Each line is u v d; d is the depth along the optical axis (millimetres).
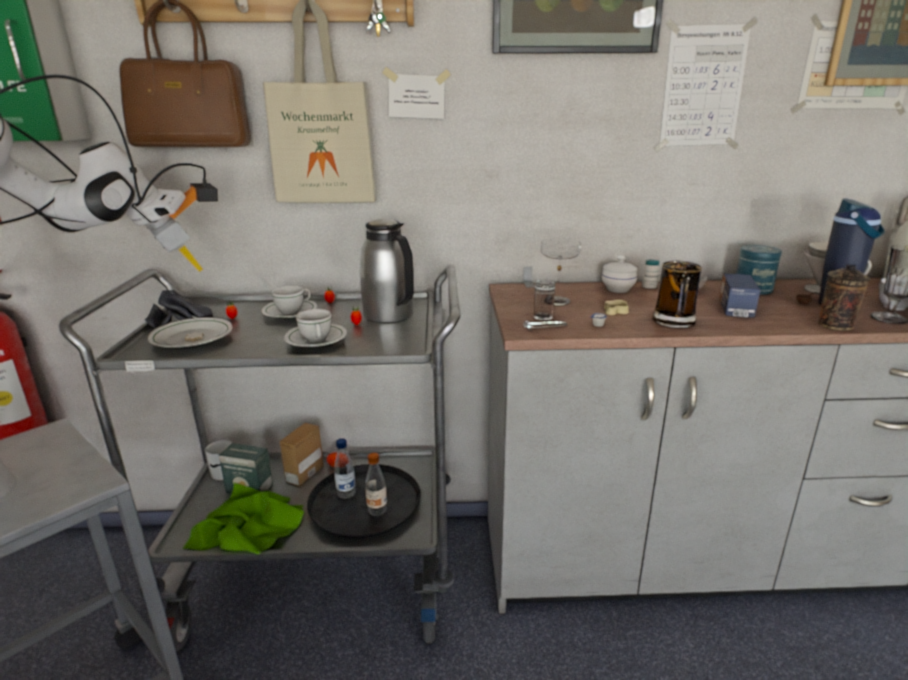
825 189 1678
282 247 1684
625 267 1610
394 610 1696
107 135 1548
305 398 1879
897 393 1419
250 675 1505
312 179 1551
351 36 1479
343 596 1745
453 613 1685
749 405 1416
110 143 1208
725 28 1504
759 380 1389
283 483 1774
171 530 1577
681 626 1639
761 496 1527
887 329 1369
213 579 1810
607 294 1628
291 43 1480
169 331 1433
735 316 1457
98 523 1430
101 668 1526
